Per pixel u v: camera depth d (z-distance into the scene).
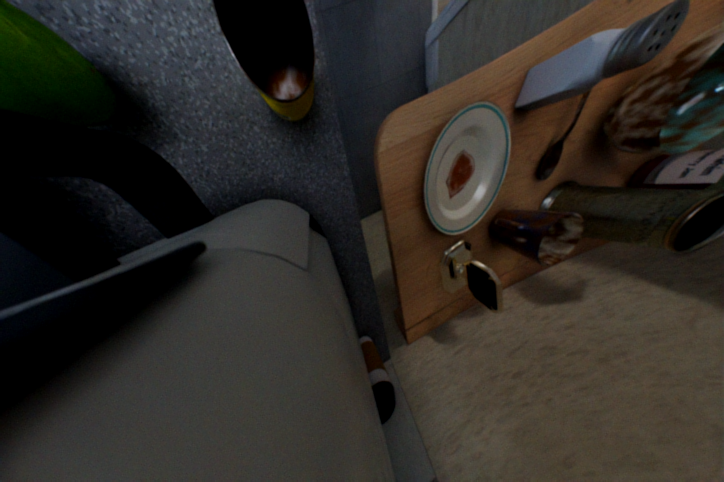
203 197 0.230
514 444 0.304
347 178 0.275
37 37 0.156
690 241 0.364
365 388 0.139
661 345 0.372
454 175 0.341
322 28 0.935
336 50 0.973
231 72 0.207
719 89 0.397
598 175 0.455
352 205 0.290
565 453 0.296
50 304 0.063
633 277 0.464
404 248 0.361
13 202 0.100
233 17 0.157
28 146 0.111
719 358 0.358
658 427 0.310
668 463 0.290
